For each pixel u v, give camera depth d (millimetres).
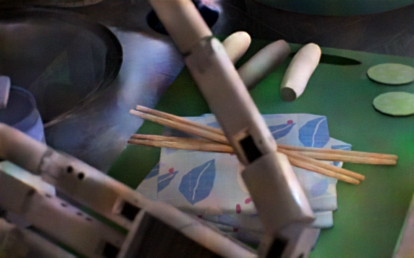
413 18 1331
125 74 1253
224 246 473
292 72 1172
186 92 1191
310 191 970
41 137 1008
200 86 488
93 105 1202
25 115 995
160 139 1045
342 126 1122
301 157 994
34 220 519
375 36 1299
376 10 1318
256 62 1201
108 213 505
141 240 485
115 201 505
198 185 985
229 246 474
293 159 991
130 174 1071
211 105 485
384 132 1109
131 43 1313
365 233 978
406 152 1078
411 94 1158
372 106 1150
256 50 1260
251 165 473
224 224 963
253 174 471
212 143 1034
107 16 1373
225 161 1015
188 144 1032
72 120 1179
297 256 462
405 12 1345
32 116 992
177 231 477
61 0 1387
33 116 994
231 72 487
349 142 1098
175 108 1166
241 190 975
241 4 1382
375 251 957
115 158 1116
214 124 1071
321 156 1005
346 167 1063
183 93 1190
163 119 1062
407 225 1003
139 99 1207
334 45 1285
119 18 1367
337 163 1025
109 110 1192
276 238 465
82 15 1334
